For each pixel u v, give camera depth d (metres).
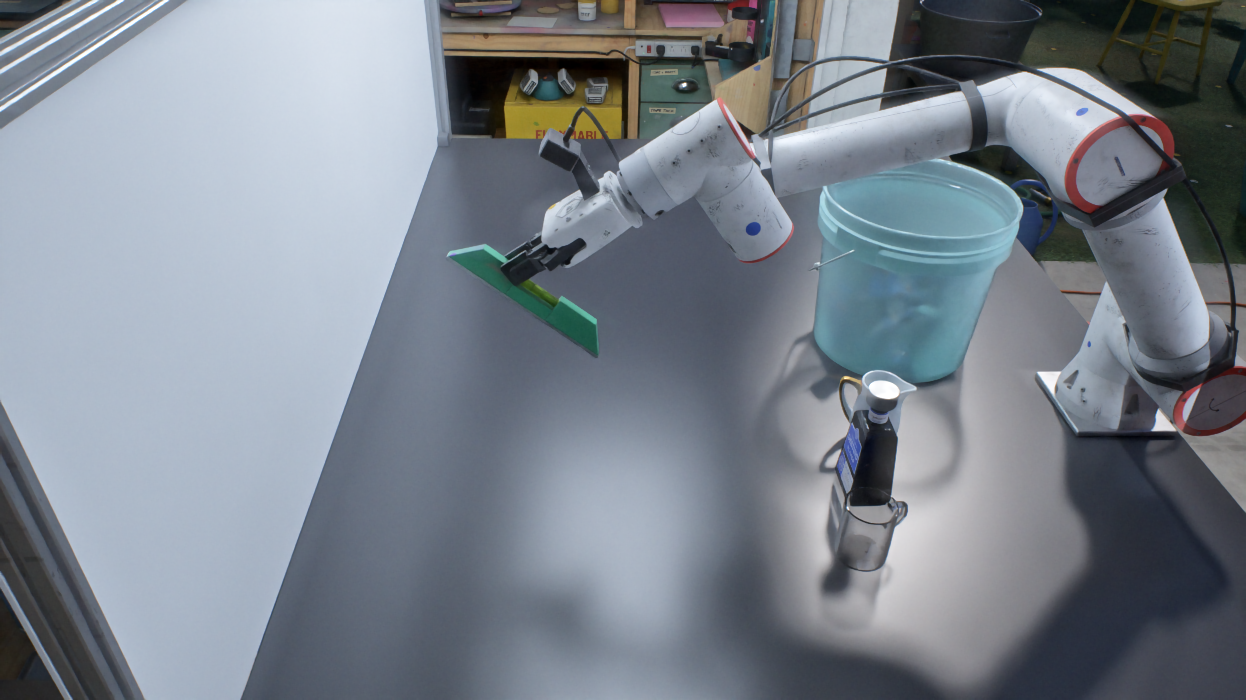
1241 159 4.423
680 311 1.651
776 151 1.125
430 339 1.562
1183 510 1.249
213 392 0.916
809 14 2.546
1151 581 1.143
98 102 0.704
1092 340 1.365
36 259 0.624
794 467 1.308
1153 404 1.371
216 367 0.924
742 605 1.101
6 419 0.546
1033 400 1.449
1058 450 1.349
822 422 1.394
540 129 3.283
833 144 1.118
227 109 0.955
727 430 1.374
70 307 0.665
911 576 1.143
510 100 3.279
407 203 1.895
